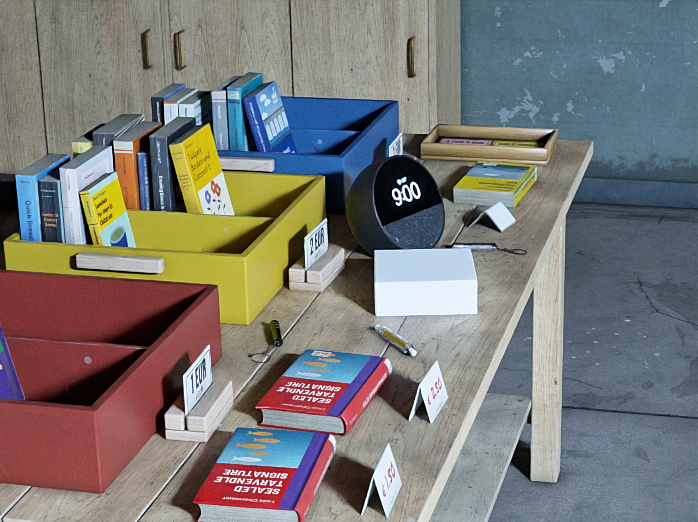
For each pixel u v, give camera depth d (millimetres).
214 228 2625
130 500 1897
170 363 2108
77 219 2486
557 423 3496
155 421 2068
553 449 3517
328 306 2491
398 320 2427
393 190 2660
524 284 2562
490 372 2257
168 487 1926
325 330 2396
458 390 2176
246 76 3032
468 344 2330
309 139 3134
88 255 2437
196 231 2635
